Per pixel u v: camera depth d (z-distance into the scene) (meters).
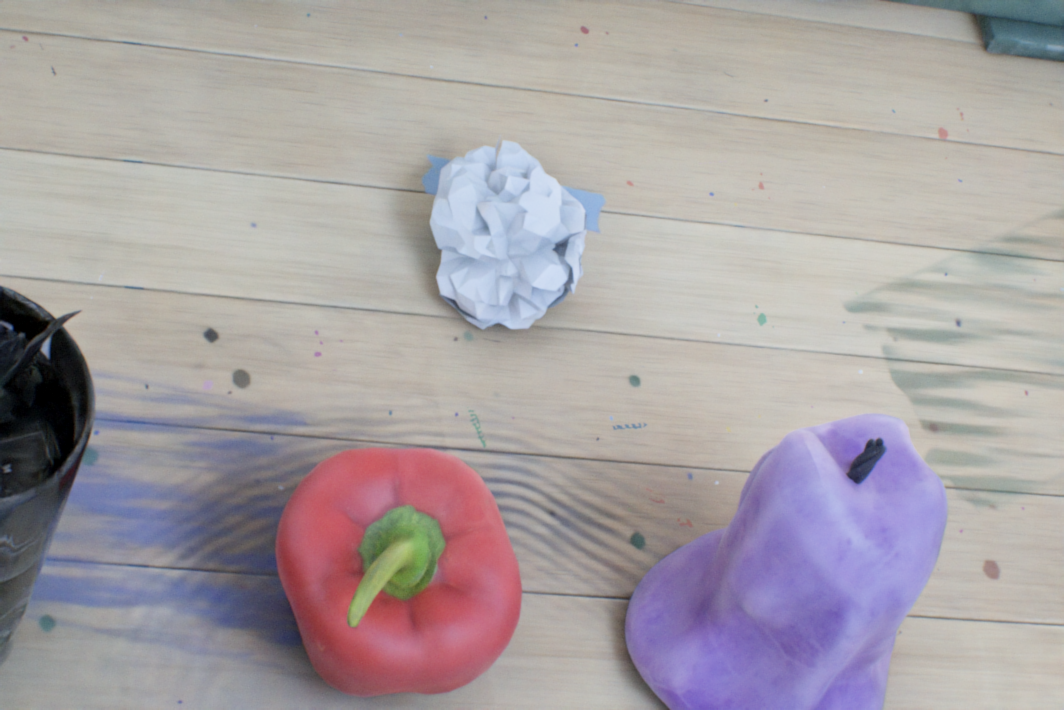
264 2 1.077
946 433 1.054
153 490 0.938
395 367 0.997
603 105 1.098
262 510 0.946
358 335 1.000
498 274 1.004
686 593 0.944
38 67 1.027
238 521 0.941
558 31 1.113
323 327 0.997
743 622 0.912
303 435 0.970
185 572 0.924
